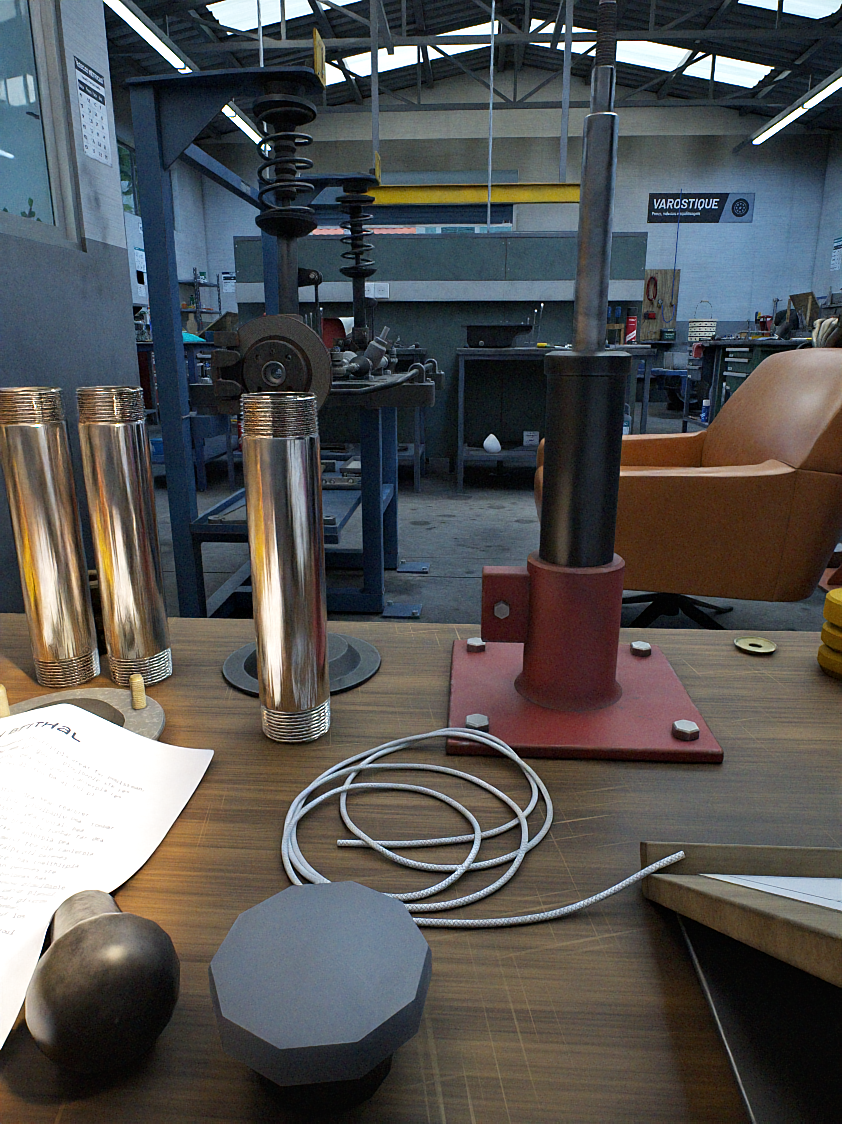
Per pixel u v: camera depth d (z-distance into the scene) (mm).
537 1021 246
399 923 234
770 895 222
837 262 9981
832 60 8253
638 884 309
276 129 1738
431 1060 232
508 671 493
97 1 2559
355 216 2812
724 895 218
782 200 10474
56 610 470
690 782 381
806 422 1719
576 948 276
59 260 2372
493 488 4516
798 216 10518
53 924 262
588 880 311
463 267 4566
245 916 237
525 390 4754
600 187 380
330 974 212
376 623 601
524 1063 231
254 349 1691
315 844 334
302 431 373
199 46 6871
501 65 10016
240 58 8474
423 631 584
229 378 1718
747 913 192
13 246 2130
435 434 4873
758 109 10072
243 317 4740
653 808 360
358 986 210
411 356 4180
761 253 10691
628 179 10533
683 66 8367
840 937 144
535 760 402
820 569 1766
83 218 2512
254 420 370
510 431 4835
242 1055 201
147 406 8289
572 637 432
